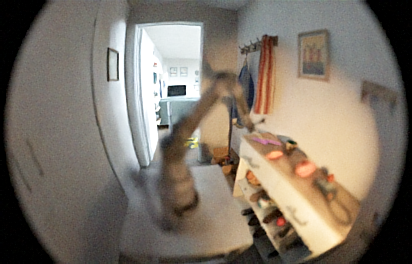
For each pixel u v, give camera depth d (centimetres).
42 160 19.3
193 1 104.6
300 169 45.9
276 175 57.7
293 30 58.5
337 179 39.3
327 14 27.0
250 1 92.0
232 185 133.0
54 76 26.1
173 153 40.6
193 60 541.4
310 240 25.9
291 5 48.8
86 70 54.4
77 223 29.0
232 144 191.4
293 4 46.7
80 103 52.9
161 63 451.5
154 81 236.6
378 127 16.4
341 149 39.5
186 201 48.1
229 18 127.9
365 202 16.0
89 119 64.0
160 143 43.0
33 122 15.3
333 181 39.4
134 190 60.1
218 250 33.6
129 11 93.7
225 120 181.8
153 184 15.0
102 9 44.7
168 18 112.2
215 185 70.1
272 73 87.6
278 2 58.7
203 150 189.7
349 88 32.1
